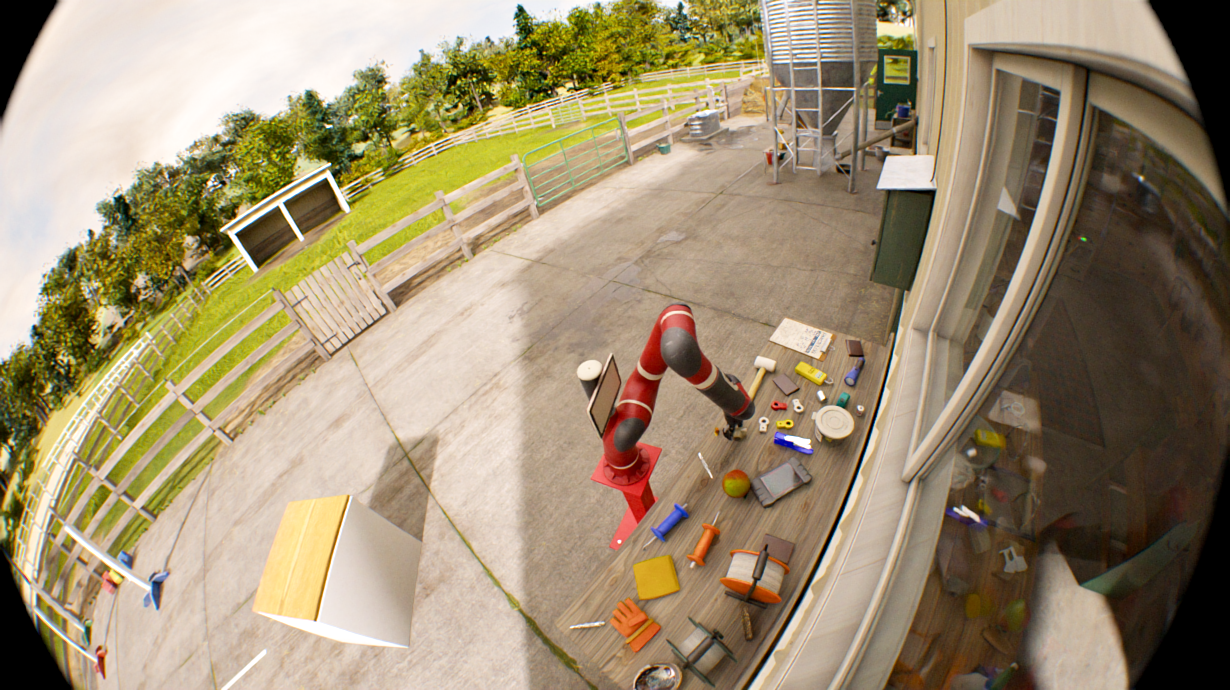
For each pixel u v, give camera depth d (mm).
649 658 894
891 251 1436
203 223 37834
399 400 3593
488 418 3082
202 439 3411
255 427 3945
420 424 3225
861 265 3403
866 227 3951
